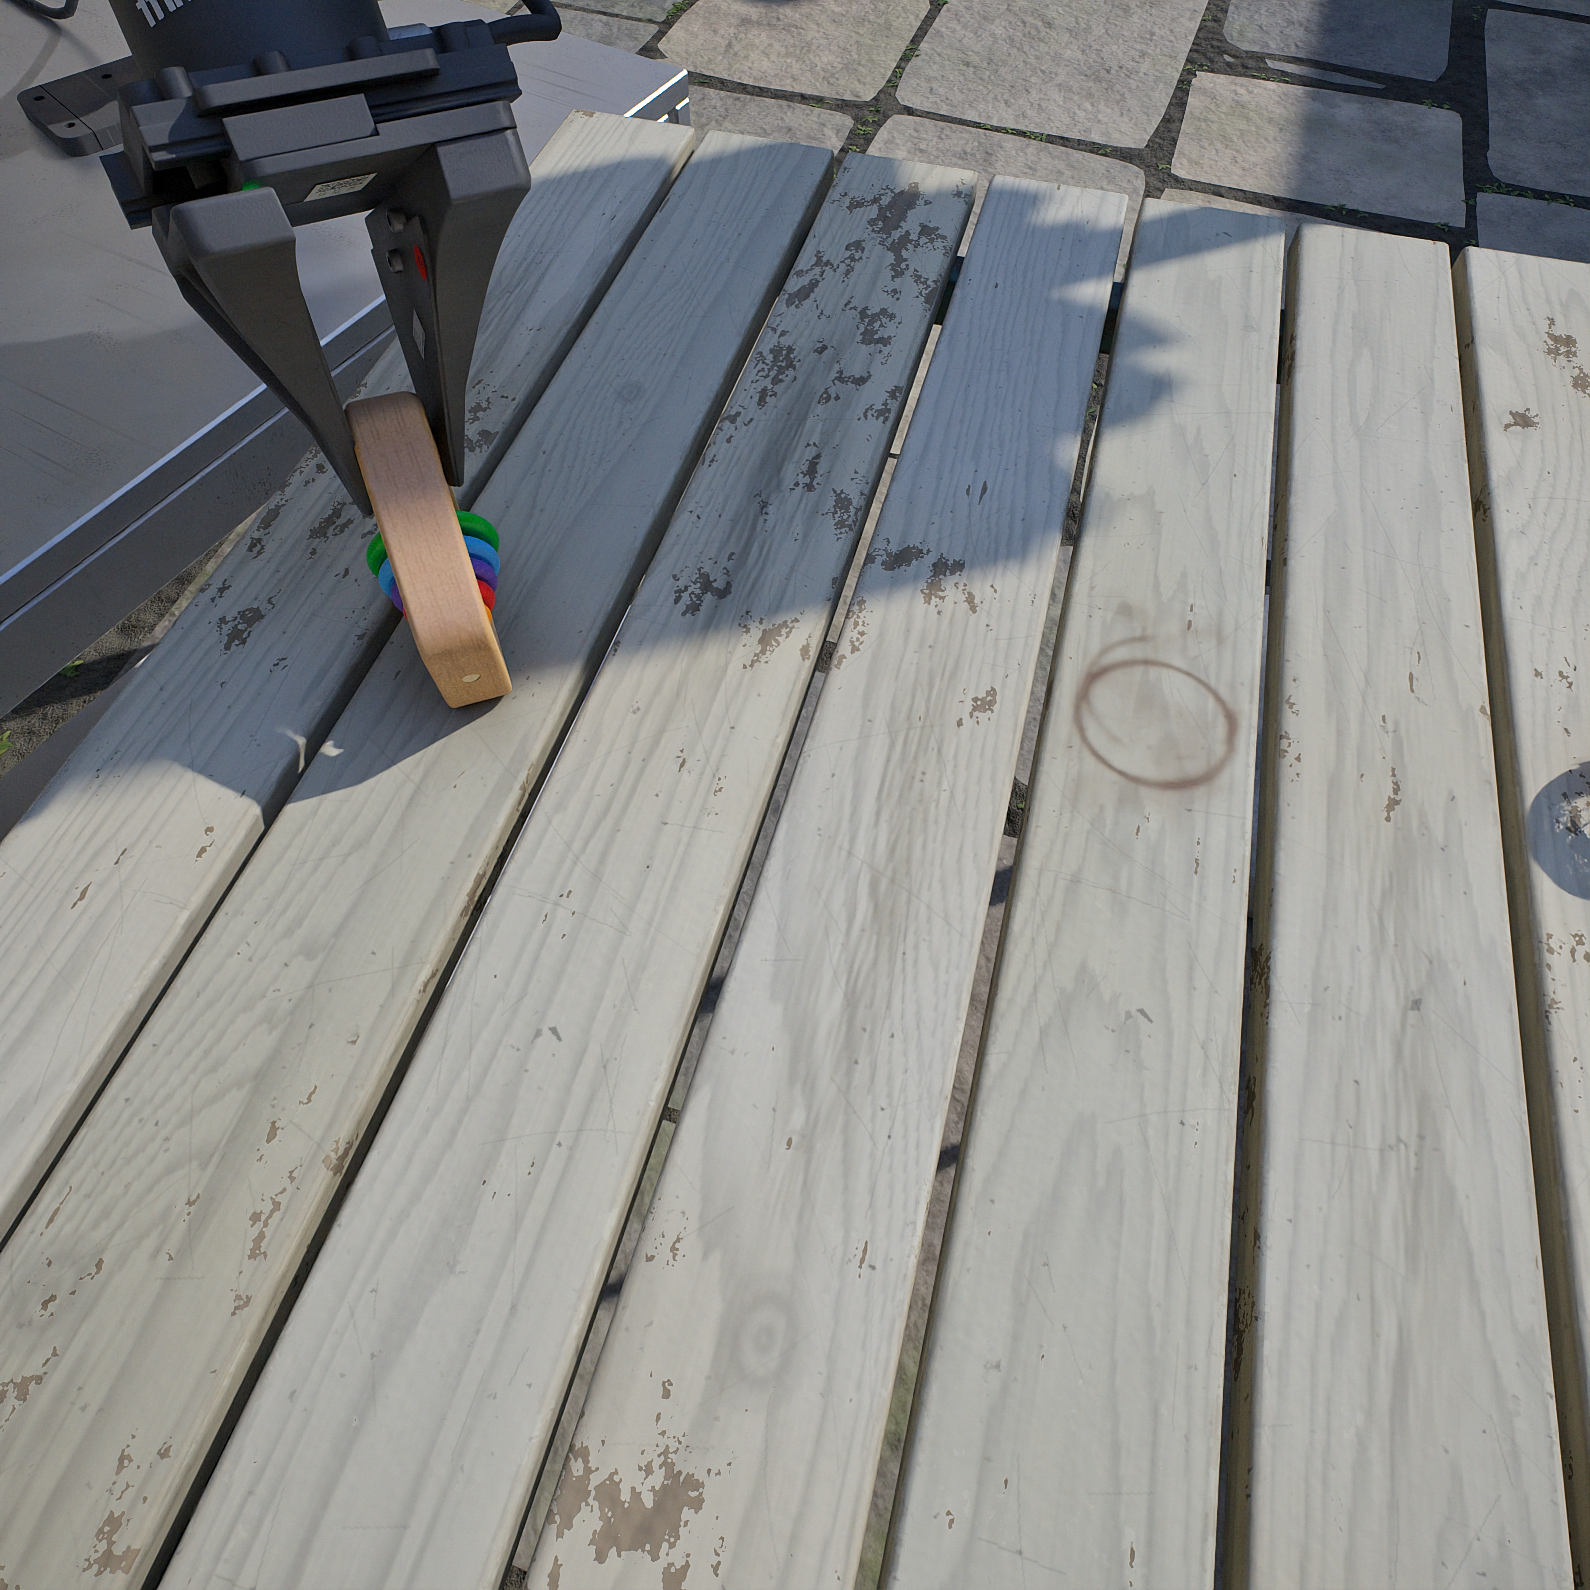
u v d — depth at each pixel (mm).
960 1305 270
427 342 302
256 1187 283
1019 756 1237
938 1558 242
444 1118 293
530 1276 272
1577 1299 273
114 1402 257
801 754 361
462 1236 277
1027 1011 312
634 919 326
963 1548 243
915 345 480
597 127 578
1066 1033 309
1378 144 1980
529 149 620
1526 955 329
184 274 282
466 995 313
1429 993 317
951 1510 247
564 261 511
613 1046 305
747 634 388
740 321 488
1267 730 380
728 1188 284
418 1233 278
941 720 368
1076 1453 253
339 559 405
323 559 405
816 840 342
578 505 422
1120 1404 259
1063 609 404
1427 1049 307
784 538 414
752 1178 286
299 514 418
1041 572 406
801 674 379
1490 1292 273
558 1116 294
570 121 581
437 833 342
